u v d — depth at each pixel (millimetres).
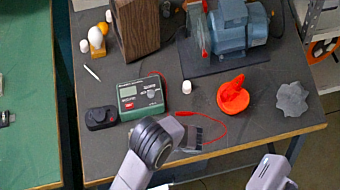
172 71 1781
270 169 951
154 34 1727
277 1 1922
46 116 1647
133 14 1590
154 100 1666
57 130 1628
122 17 1573
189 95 1737
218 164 2269
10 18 1835
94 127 1655
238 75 1772
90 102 1727
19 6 1860
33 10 1850
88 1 1876
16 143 1603
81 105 1722
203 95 1736
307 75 1770
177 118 1697
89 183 1601
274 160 962
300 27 1958
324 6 1952
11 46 1777
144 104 1659
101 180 1605
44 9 1851
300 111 1682
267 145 2328
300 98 1667
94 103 1725
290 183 929
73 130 2371
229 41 1706
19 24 1821
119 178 1034
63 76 2303
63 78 2316
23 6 1859
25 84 1704
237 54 1783
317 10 1792
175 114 1691
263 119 1693
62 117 2382
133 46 1718
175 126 1092
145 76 1773
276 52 1815
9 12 1848
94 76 1771
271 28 1863
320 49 2223
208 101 1726
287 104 1676
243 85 1753
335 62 2390
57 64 2220
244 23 1671
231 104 1671
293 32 1855
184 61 1785
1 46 1777
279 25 1870
